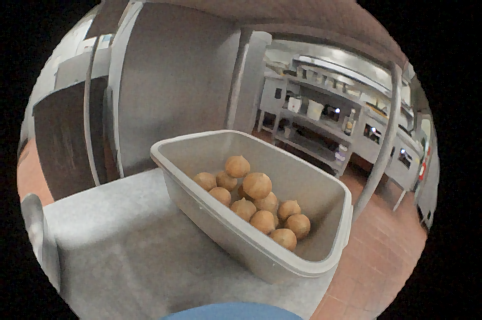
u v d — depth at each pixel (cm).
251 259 25.8
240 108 81.3
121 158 49.1
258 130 210.9
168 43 38.9
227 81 66.4
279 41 223.1
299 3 18.8
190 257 30.2
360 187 129.8
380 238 64.2
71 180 47.4
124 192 42.1
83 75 58.6
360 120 86.3
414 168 65.1
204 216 31.4
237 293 24.2
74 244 20.1
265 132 222.4
